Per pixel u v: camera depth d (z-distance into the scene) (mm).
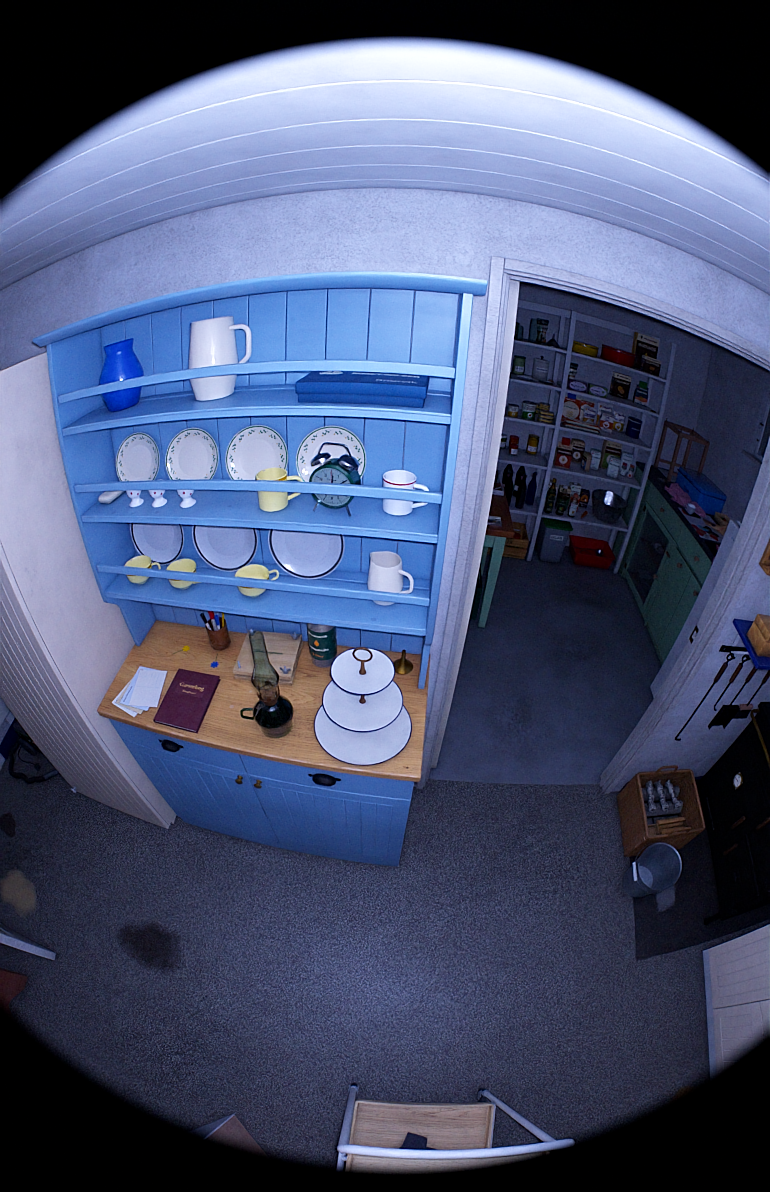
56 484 906
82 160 224
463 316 654
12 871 1235
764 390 1870
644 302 714
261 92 195
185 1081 746
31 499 815
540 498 3184
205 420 1018
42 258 574
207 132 262
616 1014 1048
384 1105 695
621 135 223
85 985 950
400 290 793
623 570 3432
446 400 865
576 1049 947
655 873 1561
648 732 1655
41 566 898
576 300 2437
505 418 2825
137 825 1665
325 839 1538
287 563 1237
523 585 3267
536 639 2836
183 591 1170
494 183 525
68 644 1046
